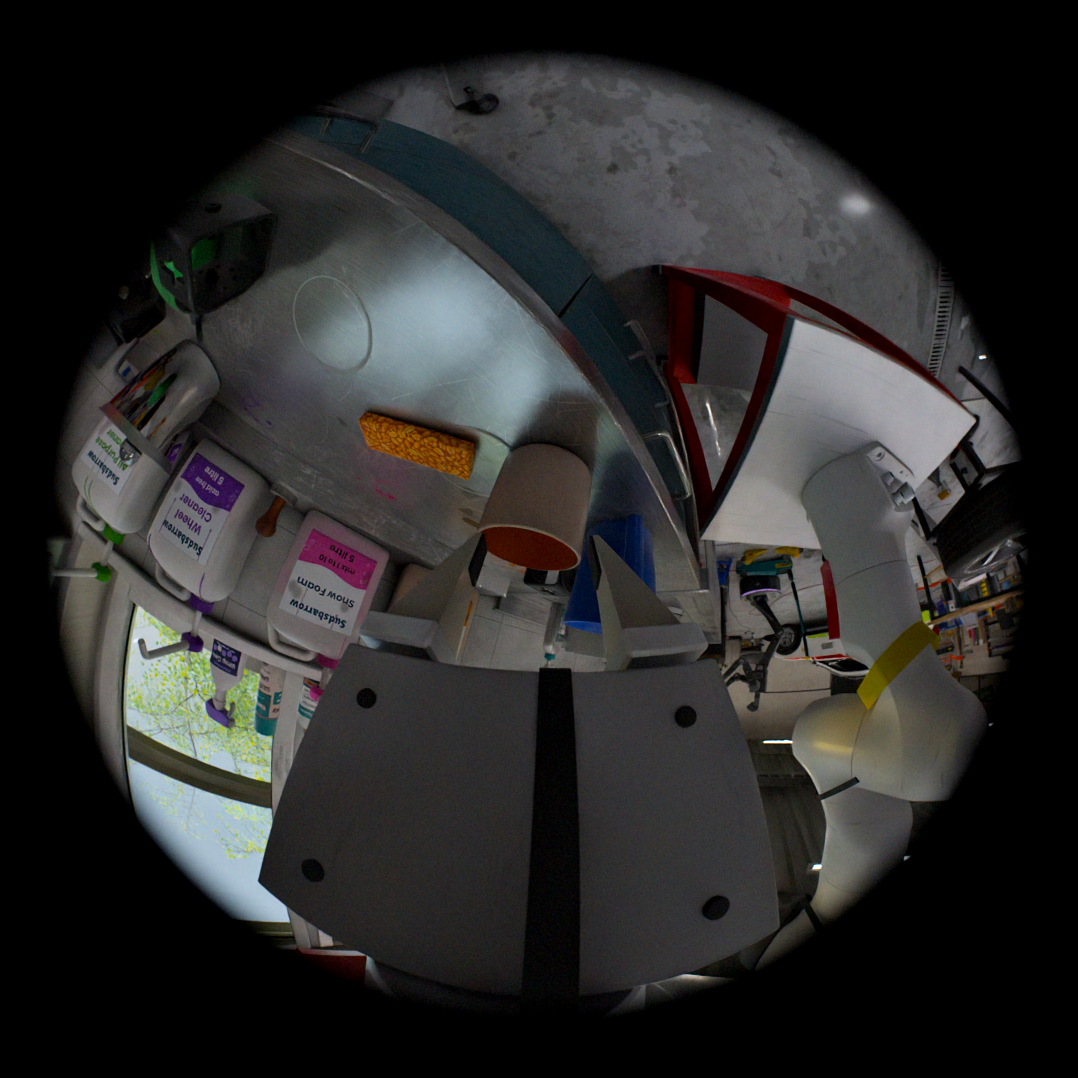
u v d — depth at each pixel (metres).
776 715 4.397
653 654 0.067
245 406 0.165
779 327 0.100
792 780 1.564
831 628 1.079
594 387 0.135
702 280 0.206
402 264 0.068
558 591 0.322
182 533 0.123
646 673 0.058
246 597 0.278
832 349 0.074
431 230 0.053
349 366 0.132
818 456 0.167
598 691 0.055
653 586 0.225
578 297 0.251
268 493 0.276
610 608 0.095
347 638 0.332
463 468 0.211
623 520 0.253
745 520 0.317
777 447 0.189
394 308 0.093
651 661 0.069
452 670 0.060
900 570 0.071
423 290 0.085
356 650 0.061
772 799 1.446
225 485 0.188
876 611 0.088
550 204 0.306
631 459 0.177
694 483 0.450
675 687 0.054
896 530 0.084
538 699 0.053
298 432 0.215
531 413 0.160
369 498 0.356
